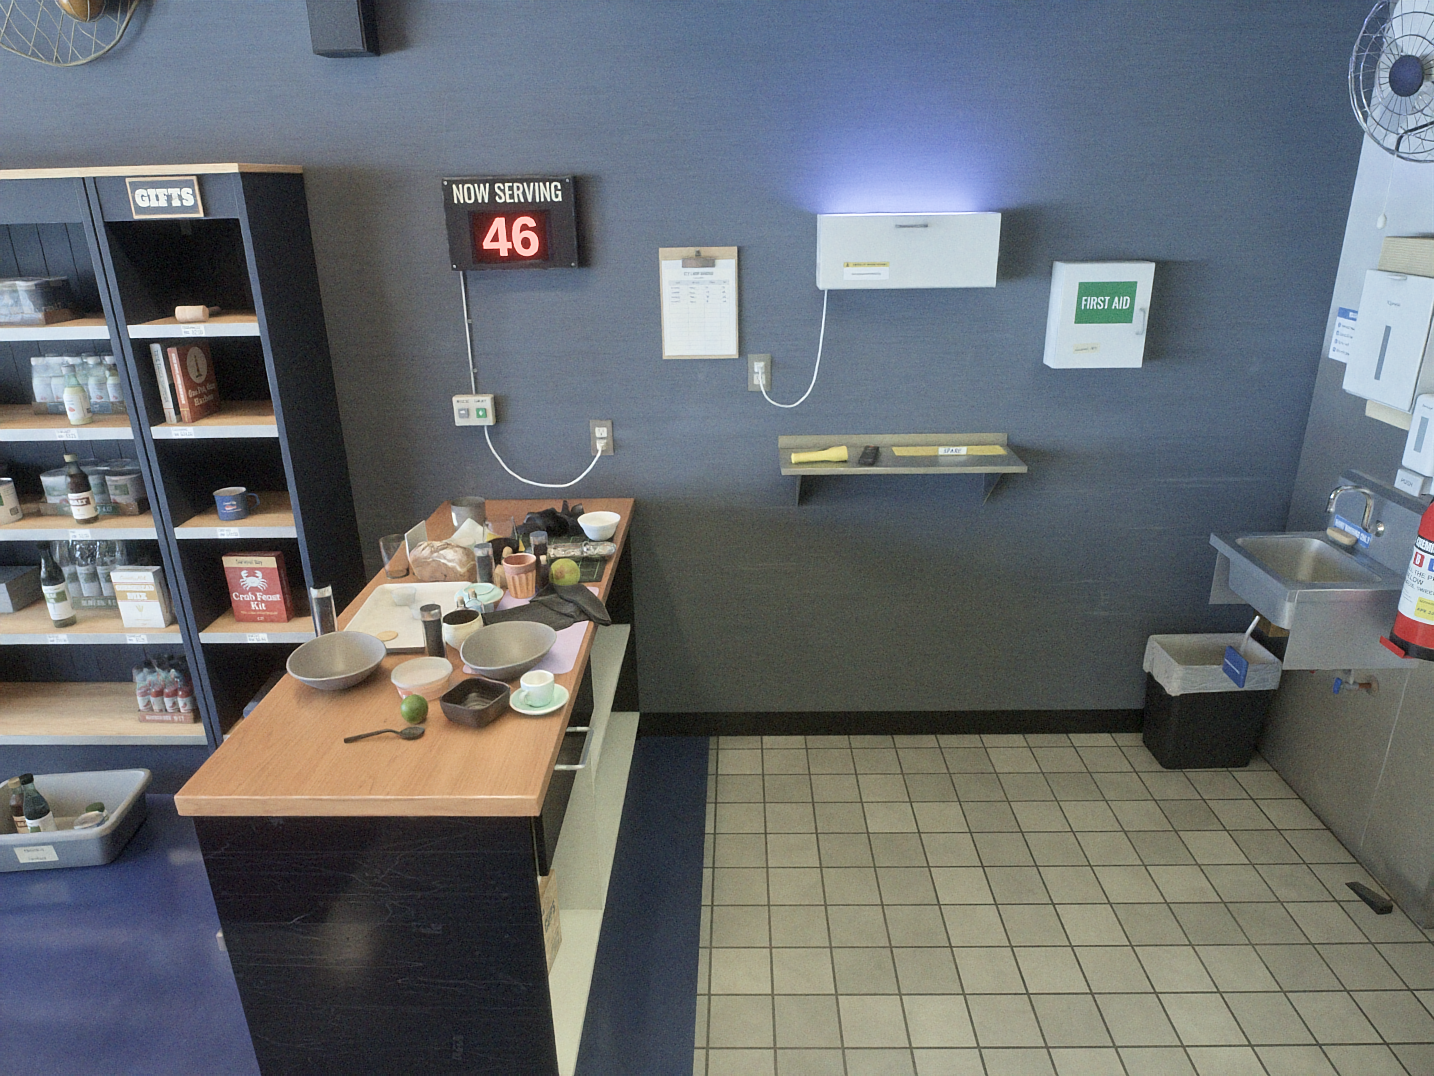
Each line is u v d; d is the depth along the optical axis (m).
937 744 3.334
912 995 2.304
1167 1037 2.173
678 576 3.191
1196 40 2.593
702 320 2.871
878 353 2.915
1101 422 2.980
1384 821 2.619
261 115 2.701
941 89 2.649
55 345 2.933
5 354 2.945
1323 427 2.885
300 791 1.605
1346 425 2.774
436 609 1.954
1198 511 3.079
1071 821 2.920
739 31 2.606
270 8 2.602
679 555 3.164
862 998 2.299
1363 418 2.697
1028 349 2.903
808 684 3.329
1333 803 2.849
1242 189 2.728
